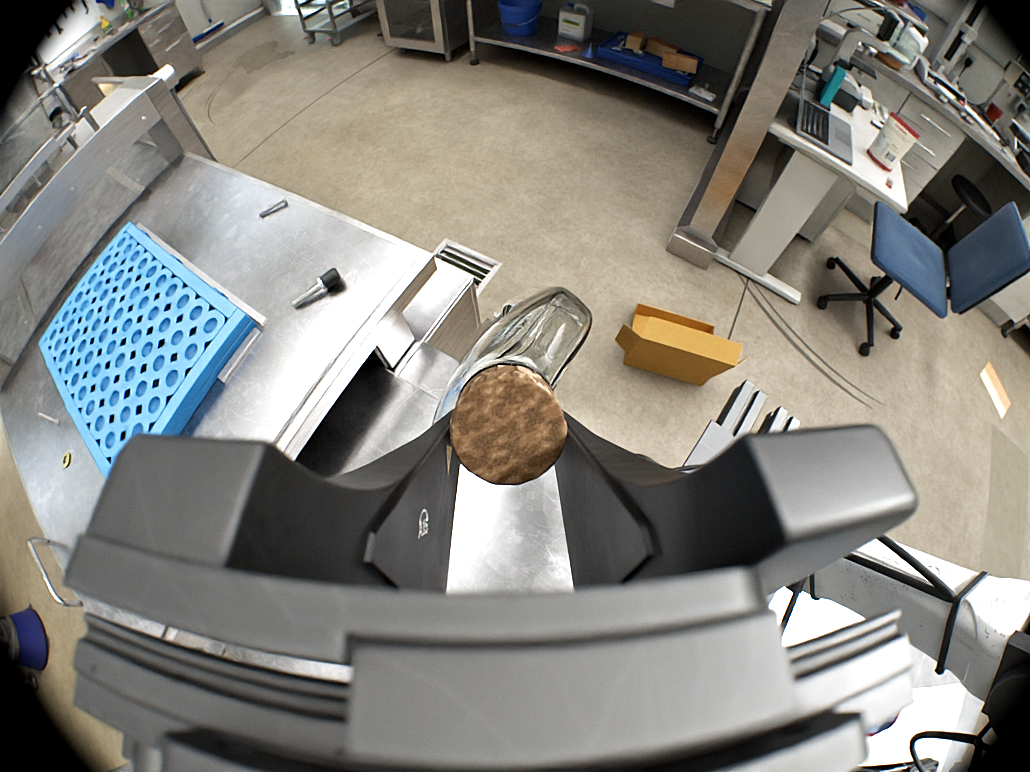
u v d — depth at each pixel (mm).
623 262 1705
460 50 2506
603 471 81
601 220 1798
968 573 157
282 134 2116
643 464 82
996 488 1291
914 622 171
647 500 57
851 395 1485
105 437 366
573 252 1719
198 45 2834
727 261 1688
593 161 1966
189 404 404
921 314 1682
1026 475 1304
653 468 79
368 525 55
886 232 1262
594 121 2120
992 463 1345
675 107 2236
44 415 369
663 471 76
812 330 1605
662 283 1668
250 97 2374
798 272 1731
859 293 1566
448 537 116
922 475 1340
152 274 477
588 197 1855
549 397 108
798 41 776
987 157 1403
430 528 92
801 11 698
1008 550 1155
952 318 1690
